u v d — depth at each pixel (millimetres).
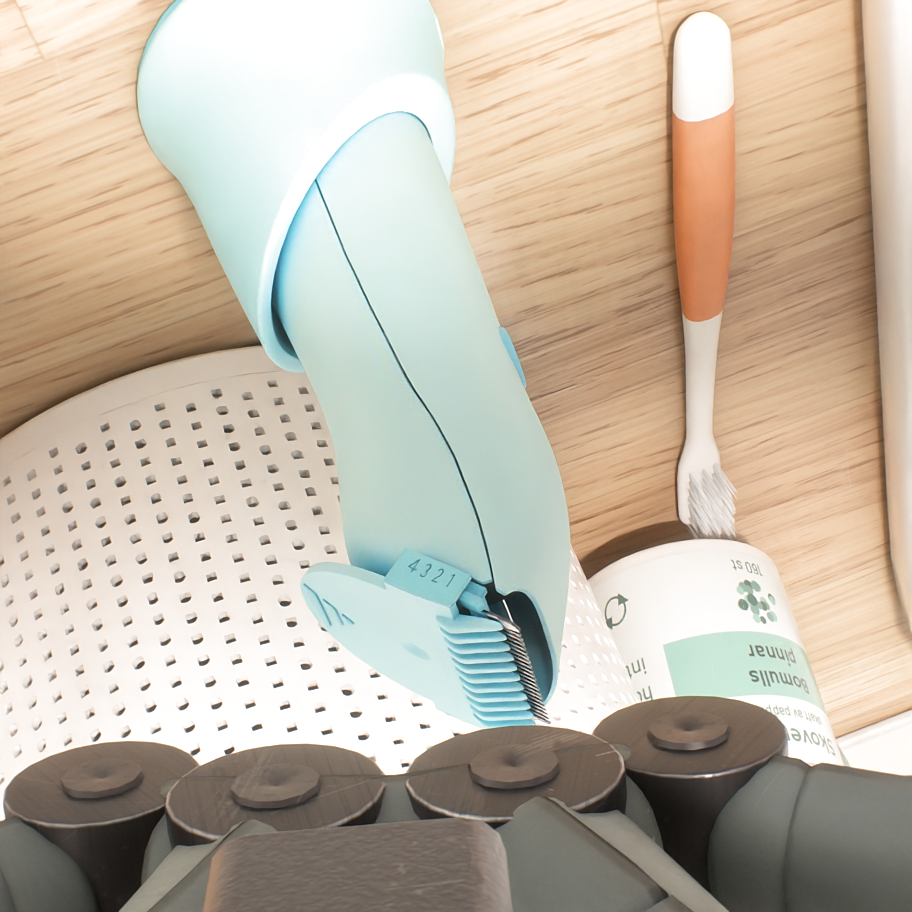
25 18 416
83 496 478
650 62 477
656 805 167
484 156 483
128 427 486
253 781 167
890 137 494
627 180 503
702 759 168
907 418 579
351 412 370
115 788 170
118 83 435
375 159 398
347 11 414
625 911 144
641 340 549
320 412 492
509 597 378
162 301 486
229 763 172
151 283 481
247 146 401
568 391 556
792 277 549
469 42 456
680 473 592
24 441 495
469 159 482
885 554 665
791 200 526
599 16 462
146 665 447
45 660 460
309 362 388
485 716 359
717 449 591
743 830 165
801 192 525
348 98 399
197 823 162
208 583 456
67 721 449
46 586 470
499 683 351
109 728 442
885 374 579
